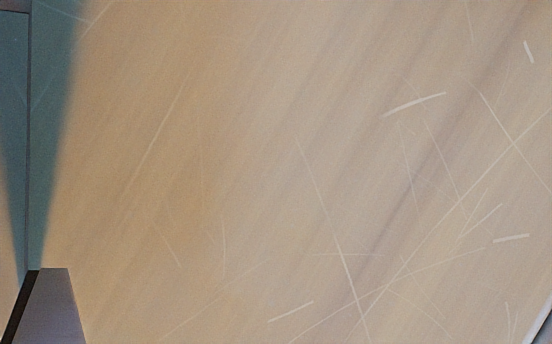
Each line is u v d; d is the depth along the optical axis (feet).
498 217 0.666
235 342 0.653
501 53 0.653
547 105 0.661
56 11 0.615
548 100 0.661
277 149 0.642
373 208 0.654
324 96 0.642
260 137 0.639
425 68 0.648
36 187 0.625
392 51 0.644
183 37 0.626
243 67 0.633
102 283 0.637
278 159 0.643
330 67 0.640
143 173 0.633
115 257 0.637
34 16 0.613
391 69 0.645
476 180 0.661
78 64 0.620
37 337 0.474
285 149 0.642
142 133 0.630
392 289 0.662
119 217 0.634
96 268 0.636
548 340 0.683
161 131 0.631
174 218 0.638
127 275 0.639
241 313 0.651
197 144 0.635
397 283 0.662
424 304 0.666
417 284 0.664
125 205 0.634
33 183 0.625
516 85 0.657
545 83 0.659
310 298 0.656
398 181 0.654
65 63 0.619
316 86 0.640
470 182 0.660
